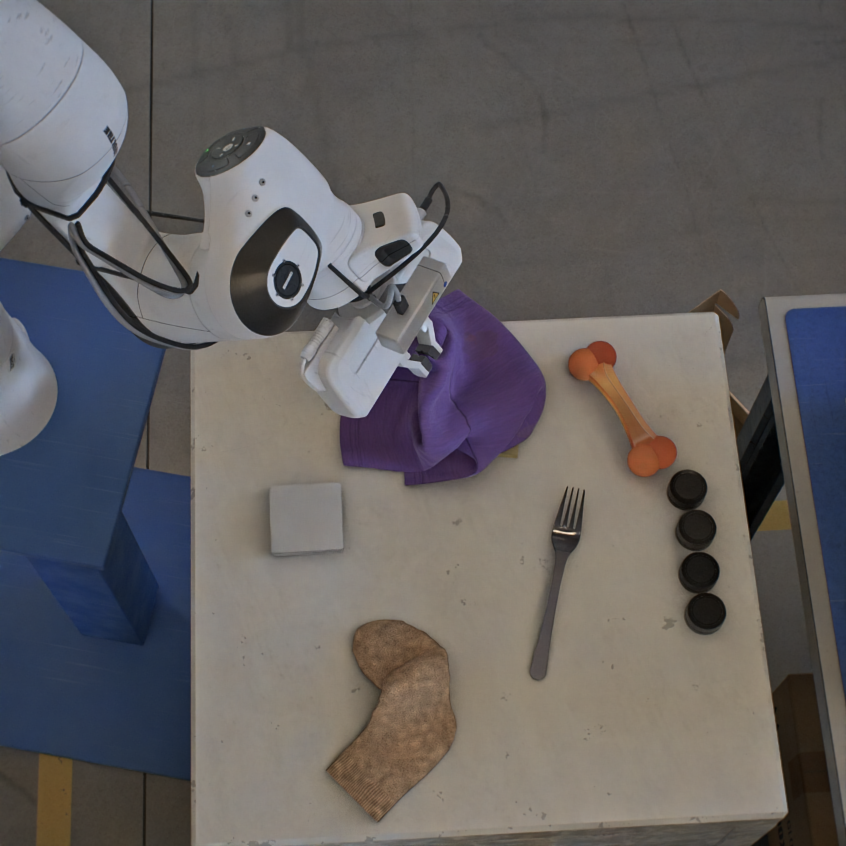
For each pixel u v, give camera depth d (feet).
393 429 5.444
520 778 5.017
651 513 5.350
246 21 9.860
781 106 9.640
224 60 9.751
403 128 9.572
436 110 9.621
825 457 5.774
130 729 8.166
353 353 4.932
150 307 4.624
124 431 5.823
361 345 4.960
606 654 5.168
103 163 4.078
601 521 5.339
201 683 5.128
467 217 9.344
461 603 5.230
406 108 9.626
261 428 5.461
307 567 5.275
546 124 9.586
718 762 5.038
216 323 4.514
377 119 9.596
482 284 9.179
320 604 5.228
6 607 8.406
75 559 5.639
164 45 9.791
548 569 5.275
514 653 5.168
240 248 4.438
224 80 9.697
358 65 9.741
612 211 9.363
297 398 5.504
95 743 8.138
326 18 9.870
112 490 5.737
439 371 5.220
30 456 5.785
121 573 7.585
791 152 9.518
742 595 5.244
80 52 3.954
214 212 4.497
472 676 5.139
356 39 9.812
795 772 6.943
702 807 4.985
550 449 5.436
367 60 9.755
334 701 5.107
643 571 5.274
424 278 4.858
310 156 9.497
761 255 9.256
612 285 9.179
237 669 5.145
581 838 5.152
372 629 5.168
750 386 8.943
